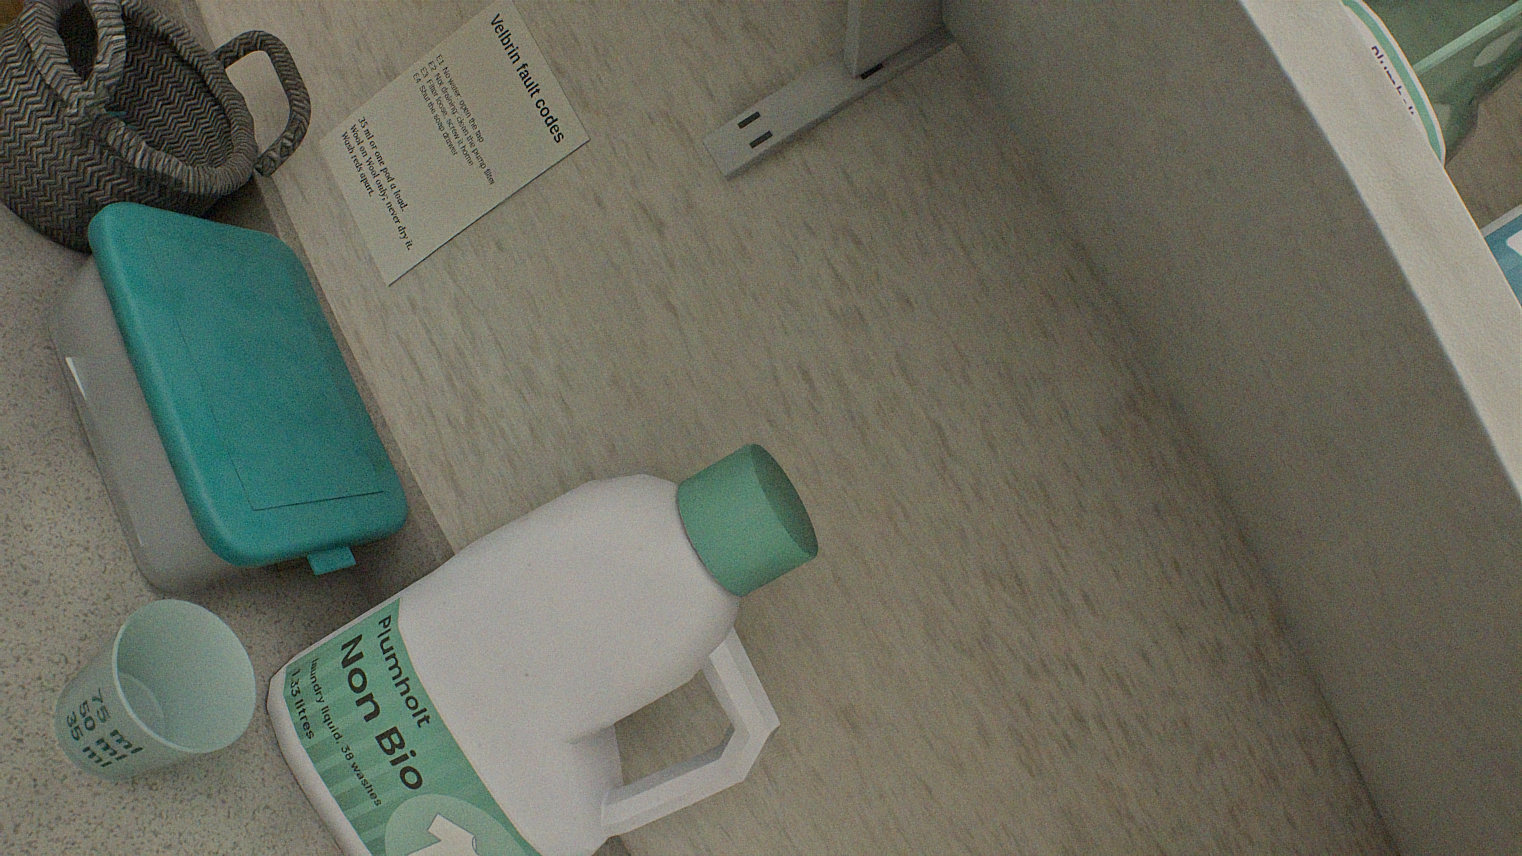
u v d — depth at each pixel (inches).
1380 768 13.56
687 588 13.35
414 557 18.73
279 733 14.62
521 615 13.43
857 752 17.82
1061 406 16.63
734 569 13.42
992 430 16.92
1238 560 16.10
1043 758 17.07
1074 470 16.65
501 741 13.69
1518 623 6.54
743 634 18.15
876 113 16.99
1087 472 16.60
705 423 18.04
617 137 18.06
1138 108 9.17
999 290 16.74
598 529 13.41
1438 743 10.00
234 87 18.21
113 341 15.84
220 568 15.73
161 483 14.35
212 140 18.31
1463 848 11.06
